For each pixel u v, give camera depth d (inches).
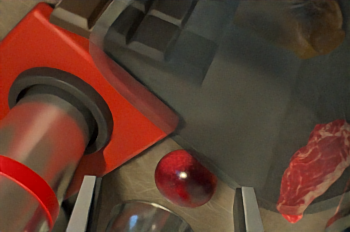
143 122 25.44
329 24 21.38
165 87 25.63
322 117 24.18
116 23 15.36
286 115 24.65
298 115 24.47
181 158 26.47
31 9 24.29
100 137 26.01
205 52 15.45
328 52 22.02
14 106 25.05
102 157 27.54
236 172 27.45
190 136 26.93
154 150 28.15
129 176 29.78
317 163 25.16
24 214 21.63
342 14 20.75
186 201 26.63
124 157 27.11
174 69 15.22
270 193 27.62
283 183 26.41
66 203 32.60
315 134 24.25
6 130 23.51
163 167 26.64
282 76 23.55
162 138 27.52
